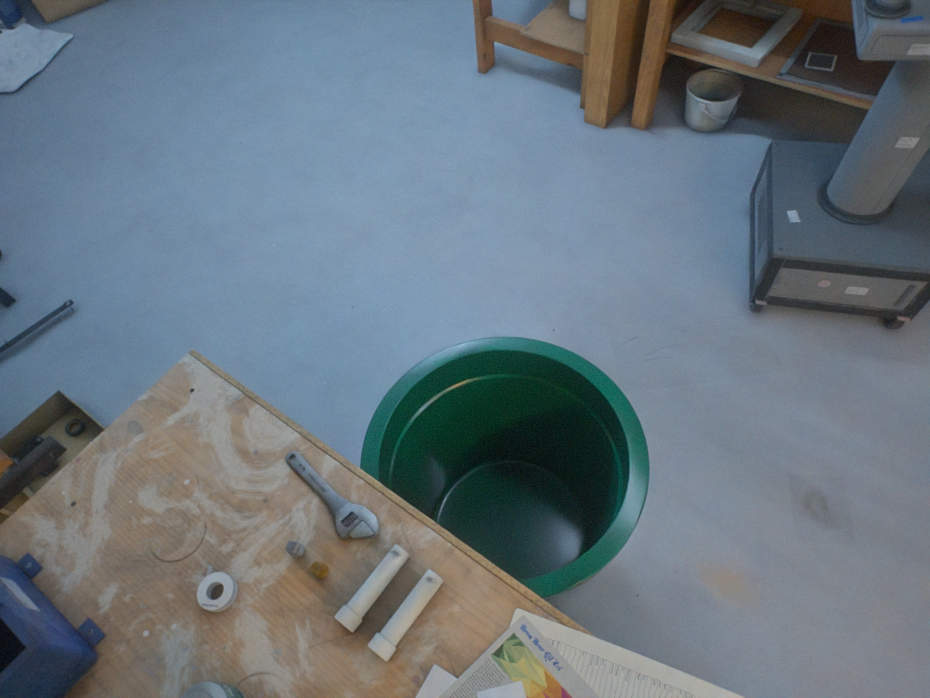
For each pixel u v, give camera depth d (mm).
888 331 1991
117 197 2736
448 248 2375
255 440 1032
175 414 1075
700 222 2309
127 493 1006
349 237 2460
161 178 2772
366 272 2356
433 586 856
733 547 1699
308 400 2090
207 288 2400
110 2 3636
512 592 863
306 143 2791
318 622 870
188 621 890
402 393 1429
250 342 2242
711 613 1620
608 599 1665
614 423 1379
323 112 2895
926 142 1628
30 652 765
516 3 3195
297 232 2505
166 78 3177
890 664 1522
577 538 1752
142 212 2668
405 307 2250
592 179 2484
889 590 1605
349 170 2666
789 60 2213
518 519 1798
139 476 1020
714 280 2167
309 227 2513
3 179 2883
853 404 1876
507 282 2259
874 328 2002
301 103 2949
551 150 2597
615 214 2374
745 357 1998
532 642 826
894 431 1820
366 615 868
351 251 2420
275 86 3042
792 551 1678
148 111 3045
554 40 2556
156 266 2491
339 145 2759
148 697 844
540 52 2659
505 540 1771
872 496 1731
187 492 996
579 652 815
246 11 3435
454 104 2823
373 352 2163
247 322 2292
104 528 979
